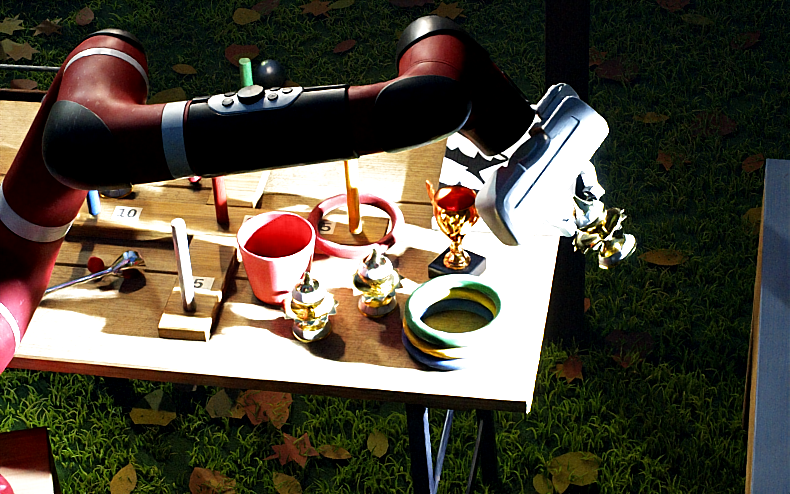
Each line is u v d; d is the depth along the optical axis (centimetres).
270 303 273.1
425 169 296.7
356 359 264.0
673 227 404.7
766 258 301.5
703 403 360.4
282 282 269.5
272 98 218.9
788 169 319.1
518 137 231.6
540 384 365.0
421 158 298.9
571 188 288.2
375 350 265.2
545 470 348.9
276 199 292.5
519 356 263.0
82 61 230.6
